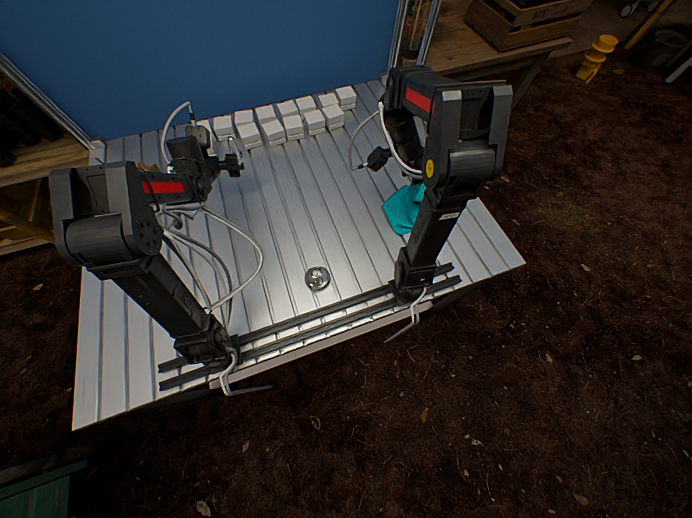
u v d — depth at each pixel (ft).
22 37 2.115
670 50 7.737
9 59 2.188
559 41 4.471
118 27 2.251
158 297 1.218
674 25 9.592
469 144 1.083
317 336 2.083
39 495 2.396
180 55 2.560
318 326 2.051
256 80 2.992
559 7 3.964
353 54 3.107
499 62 4.366
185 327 1.416
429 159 1.144
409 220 2.528
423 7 4.973
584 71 8.093
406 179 2.763
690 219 6.021
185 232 2.492
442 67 4.162
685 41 7.788
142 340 2.072
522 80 5.081
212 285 2.266
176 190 1.465
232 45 2.632
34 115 4.155
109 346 2.054
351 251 2.403
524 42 4.282
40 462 3.019
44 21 2.082
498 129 1.031
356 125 3.114
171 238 1.203
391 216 2.497
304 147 2.963
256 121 3.205
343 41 2.947
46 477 2.496
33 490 2.388
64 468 2.669
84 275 2.308
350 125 3.115
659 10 8.010
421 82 1.260
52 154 4.412
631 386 4.559
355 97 3.115
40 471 3.011
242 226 2.520
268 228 2.510
